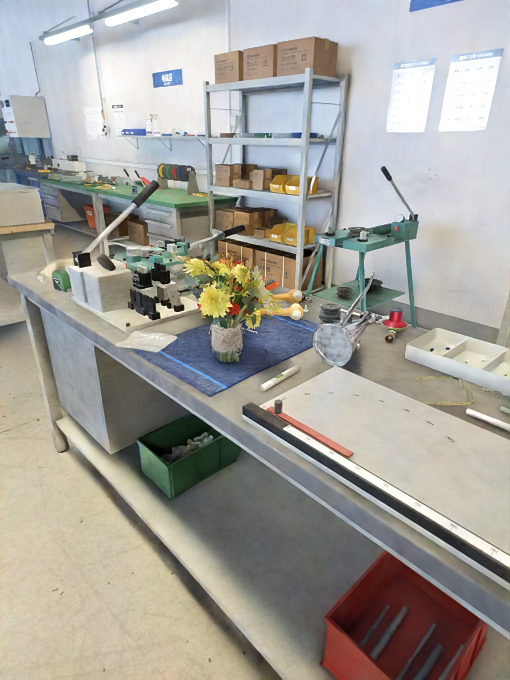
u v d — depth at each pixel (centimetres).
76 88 639.4
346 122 346.3
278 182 368.7
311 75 306.5
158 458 153.9
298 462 74.6
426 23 288.0
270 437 80.8
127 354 112.4
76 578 149.2
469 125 285.1
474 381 98.8
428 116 301.6
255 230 394.9
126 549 159.3
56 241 623.5
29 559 156.0
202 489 161.2
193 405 94.7
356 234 283.0
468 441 78.8
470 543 56.8
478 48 271.3
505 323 256.8
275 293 156.6
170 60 476.1
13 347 310.2
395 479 69.8
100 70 580.6
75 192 615.3
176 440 177.3
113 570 151.8
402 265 344.9
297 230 376.2
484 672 108.5
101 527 168.1
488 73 270.7
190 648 129.3
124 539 163.2
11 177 722.8
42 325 182.4
